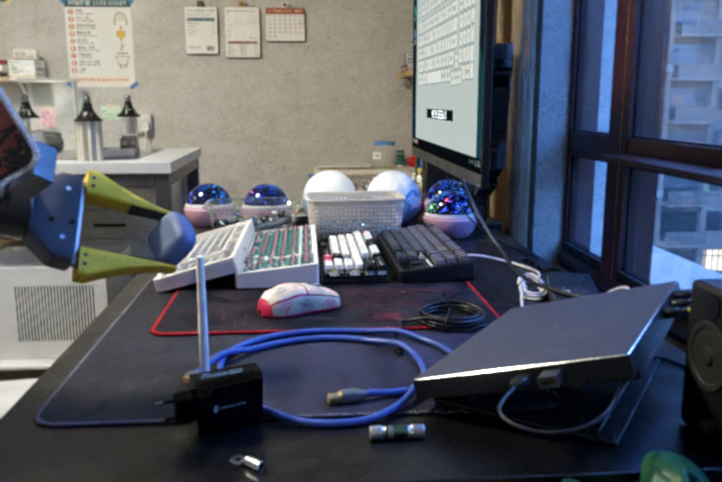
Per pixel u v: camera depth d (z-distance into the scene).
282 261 1.251
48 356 2.352
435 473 0.631
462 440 0.692
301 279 1.222
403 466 0.643
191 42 3.382
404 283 1.254
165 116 3.453
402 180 1.796
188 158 2.496
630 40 1.505
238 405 0.706
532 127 1.918
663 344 0.962
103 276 0.794
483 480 0.623
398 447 0.678
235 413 0.707
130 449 0.675
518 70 1.752
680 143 1.336
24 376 2.823
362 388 0.809
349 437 0.698
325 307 1.089
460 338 0.978
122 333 1.000
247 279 1.215
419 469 0.638
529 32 1.734
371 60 3.477
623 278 1.559
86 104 2.159
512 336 0.827
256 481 0.618
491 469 0.638
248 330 1.000
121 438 0.697
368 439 0.694
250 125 3.492
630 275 1.551
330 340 0.965
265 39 3.421
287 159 3.536
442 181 1.941
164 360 0.896
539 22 1.848
